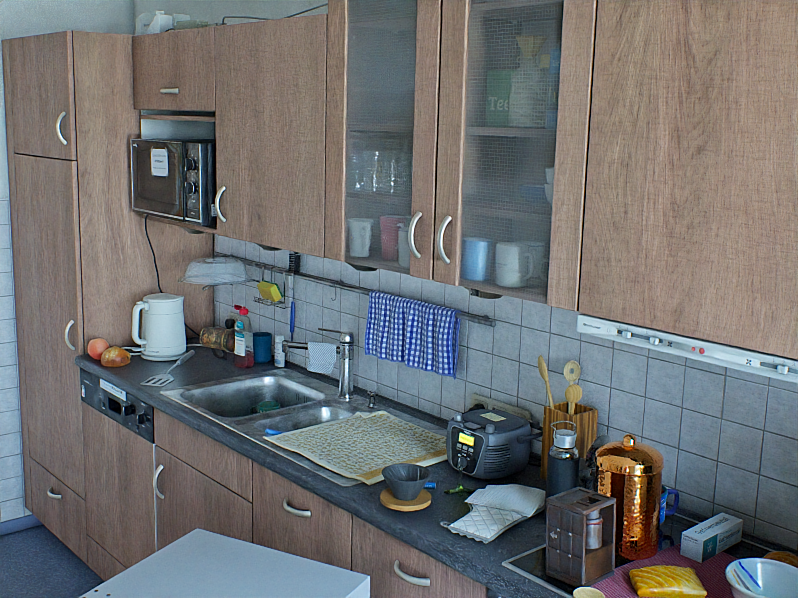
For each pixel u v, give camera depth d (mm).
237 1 3440
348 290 3019
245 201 2897
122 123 3407
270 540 2524
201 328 3760
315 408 2900
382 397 2998
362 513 2158
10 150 3781
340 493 2231
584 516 1751
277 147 2732
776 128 1578
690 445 2152
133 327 3336
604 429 2337
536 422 2397
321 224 2604
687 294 1741
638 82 1775
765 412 2003
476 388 2672
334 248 2569
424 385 2845
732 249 1662
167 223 3357
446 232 2221
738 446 2059
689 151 1707
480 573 1873
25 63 3555
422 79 2231
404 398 2924
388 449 2533
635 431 2266
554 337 2431
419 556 2045
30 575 3709
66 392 3577
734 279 1665
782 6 1549
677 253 1748
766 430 2005
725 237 1670
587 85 1866
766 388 1994
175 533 2970
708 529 1943
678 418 2169
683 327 1754
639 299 1823
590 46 1851
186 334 3719
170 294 3444
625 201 1825
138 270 3539
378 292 2899
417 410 2872
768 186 1599
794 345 1592
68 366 3533
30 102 3556
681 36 1696
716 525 1964
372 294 2911
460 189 2174
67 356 3531
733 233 1657
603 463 1905
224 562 2066
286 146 2696
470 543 1980
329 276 3163
